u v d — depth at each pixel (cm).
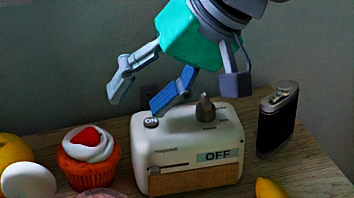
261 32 91.5
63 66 78.2
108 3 77.4
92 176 68.4
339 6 96.6
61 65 78.0
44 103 79.2
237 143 71.5
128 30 80.5
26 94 77.3
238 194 73.7
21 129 79.2
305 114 104.2
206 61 64.3
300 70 98.9
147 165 68.4
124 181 73.2
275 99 76.2
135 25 80.7
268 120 76.6
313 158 80.9
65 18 75.4
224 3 60.7
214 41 61.7
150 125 69.7
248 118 87.0
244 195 73.6
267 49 93.6
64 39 76.6
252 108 89.1
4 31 72.1
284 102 77.4
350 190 76.2
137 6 79.6
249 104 89.8
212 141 70.2
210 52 63.7
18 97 76.9
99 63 80.6
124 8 78.8
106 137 70.7
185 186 71.5
